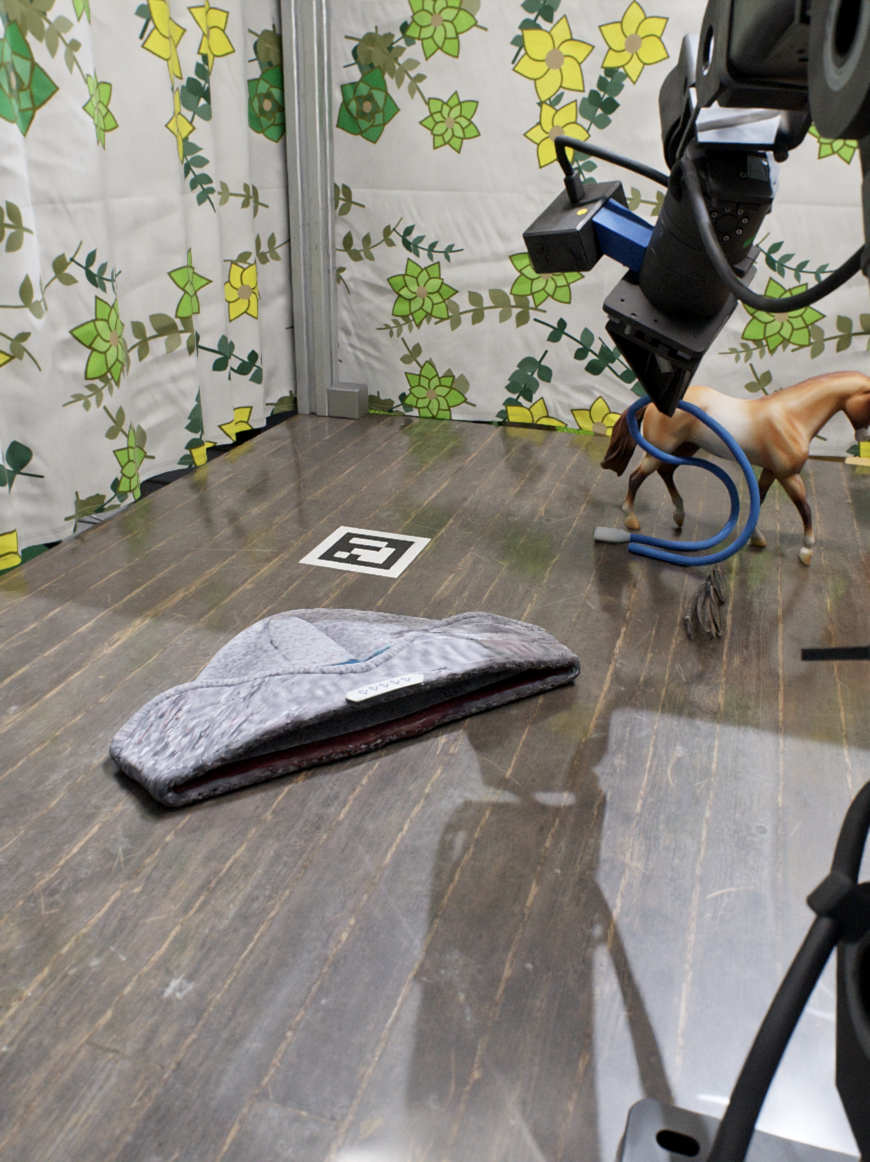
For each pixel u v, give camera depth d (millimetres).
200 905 397
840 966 242
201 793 458
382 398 1148
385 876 415
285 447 1011
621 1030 342
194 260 926
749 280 627
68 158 709
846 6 264
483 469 951
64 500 761
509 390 1108
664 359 666
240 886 408
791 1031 201
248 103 973
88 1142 298
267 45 978
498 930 387
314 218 1034
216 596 673
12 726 517
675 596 684
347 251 1096
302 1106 312
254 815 452
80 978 360
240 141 951
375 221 1065
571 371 1076
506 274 1050
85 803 457
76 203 725
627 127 946
